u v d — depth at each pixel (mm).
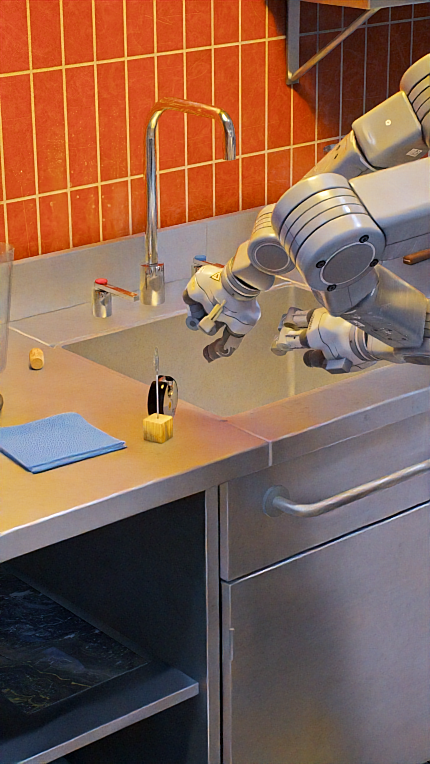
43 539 1949
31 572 2587
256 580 2240
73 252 2713
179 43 2792
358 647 2434
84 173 2733
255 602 2251
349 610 2395
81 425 2206
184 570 2239
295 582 2296
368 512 2365
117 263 2782
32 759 2105
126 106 2753
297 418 2245
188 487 2088
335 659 2405
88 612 2475
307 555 2297
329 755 2459
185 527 2212
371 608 2429
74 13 2631
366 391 2344
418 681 2561
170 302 2762
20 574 2598
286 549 2267
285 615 2301
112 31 2691
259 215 2052
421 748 2617
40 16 2589
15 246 2680
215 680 2270
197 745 2321
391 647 2489
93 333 2611
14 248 2679
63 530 1967
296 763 2411
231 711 2281
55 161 2686
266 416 2253
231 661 2252
